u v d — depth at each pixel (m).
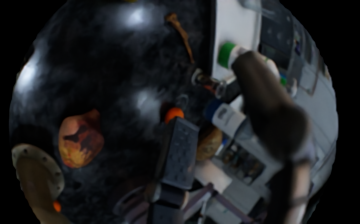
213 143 0.626
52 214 0.104
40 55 0.113
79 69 0.187
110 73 0.234
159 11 0.211
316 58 1.440
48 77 0.149
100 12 0.146
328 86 1.410
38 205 0.088
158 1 0.193
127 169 0.431
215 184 0.667
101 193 0.404
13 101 0.091
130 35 0.213
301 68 2.115
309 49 1.524
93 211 0.426
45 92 0.157
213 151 0.643
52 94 0.170
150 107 0.354
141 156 0.443
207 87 0.370
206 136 0.631
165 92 0.359
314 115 2.304
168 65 0.314
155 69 0.298
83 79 0.203
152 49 0.262
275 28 1.718
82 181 0.319
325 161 2.088
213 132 0.637
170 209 0.056
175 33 0.270
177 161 0.066
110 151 0.340
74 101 0.211
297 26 1.368
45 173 0.160
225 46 0.366
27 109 0.136
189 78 0.389
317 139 2.389
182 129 0.077
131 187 0.439
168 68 0.320
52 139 0.206
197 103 0.490
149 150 0.455
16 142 0.123
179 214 0.056
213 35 0.326
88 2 0.115
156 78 0.314
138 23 0.206
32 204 0.074
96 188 0.374
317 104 2.090
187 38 0.286
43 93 0.155
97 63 0.205
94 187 0.365
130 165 0.430
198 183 2.472
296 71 2.300
